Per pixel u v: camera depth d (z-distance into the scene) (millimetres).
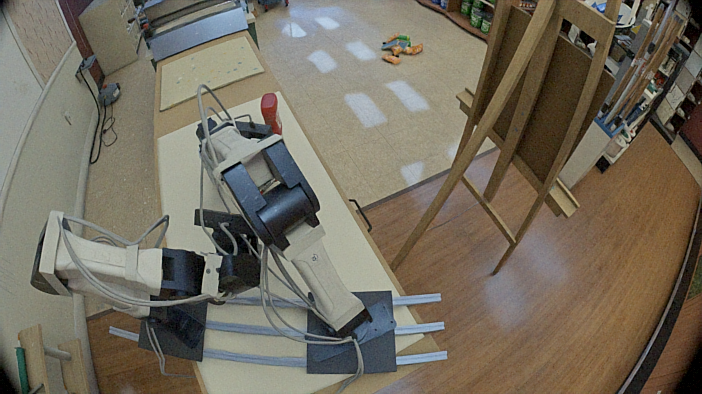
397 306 678
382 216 1808
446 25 3450
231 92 1153
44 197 1290
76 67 2035
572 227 1732
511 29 678
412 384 1240
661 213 1760
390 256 1658
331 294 462
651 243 1593
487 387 1194
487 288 1526
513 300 1471
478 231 1741
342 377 578
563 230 1722
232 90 1162
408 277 1584
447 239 1714
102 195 1868
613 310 1337
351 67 2732
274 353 607
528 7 2711
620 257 1558
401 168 2021
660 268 1448
